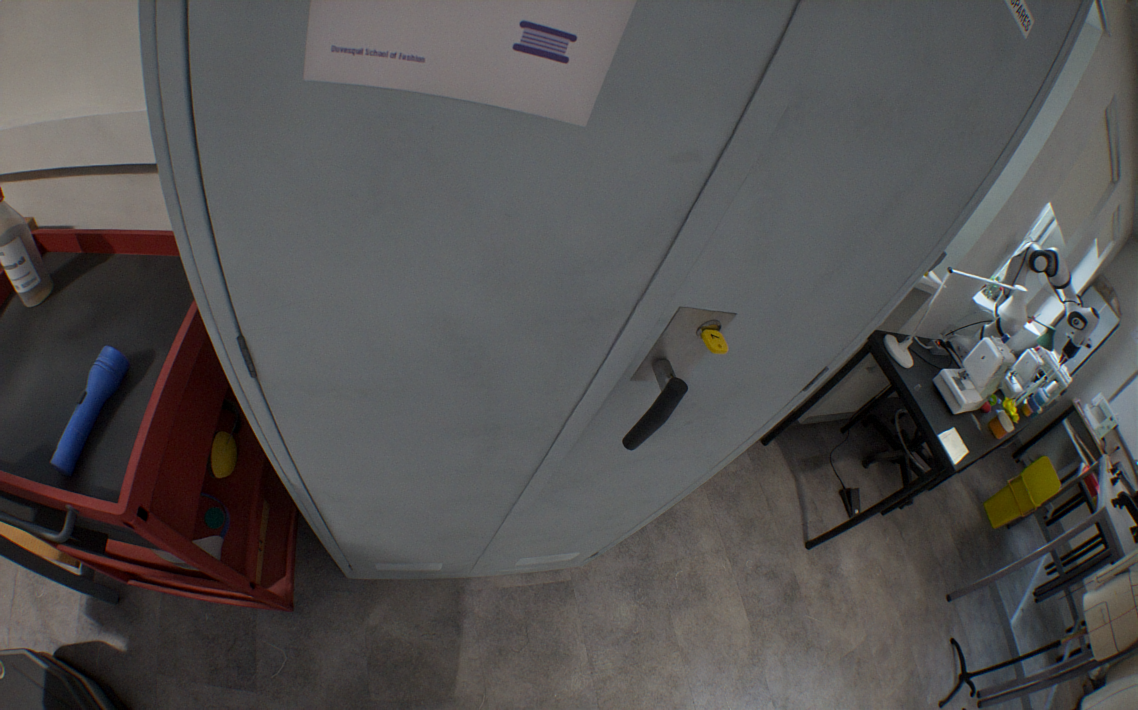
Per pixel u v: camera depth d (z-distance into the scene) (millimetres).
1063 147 762
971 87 199
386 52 163
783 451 1772
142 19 107
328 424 381
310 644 802
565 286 301
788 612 1212
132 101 417
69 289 387
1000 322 1256
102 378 315
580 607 1098
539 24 167
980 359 989
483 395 385
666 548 1305
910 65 191
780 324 388
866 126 228
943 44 175
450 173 220
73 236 410
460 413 402
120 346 380
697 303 341
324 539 669
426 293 282
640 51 184
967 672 971
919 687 995
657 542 1314
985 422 1186
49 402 286
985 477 2189
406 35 159
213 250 217
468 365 348
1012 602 1376
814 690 994
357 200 220
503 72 183
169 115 148
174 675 575
